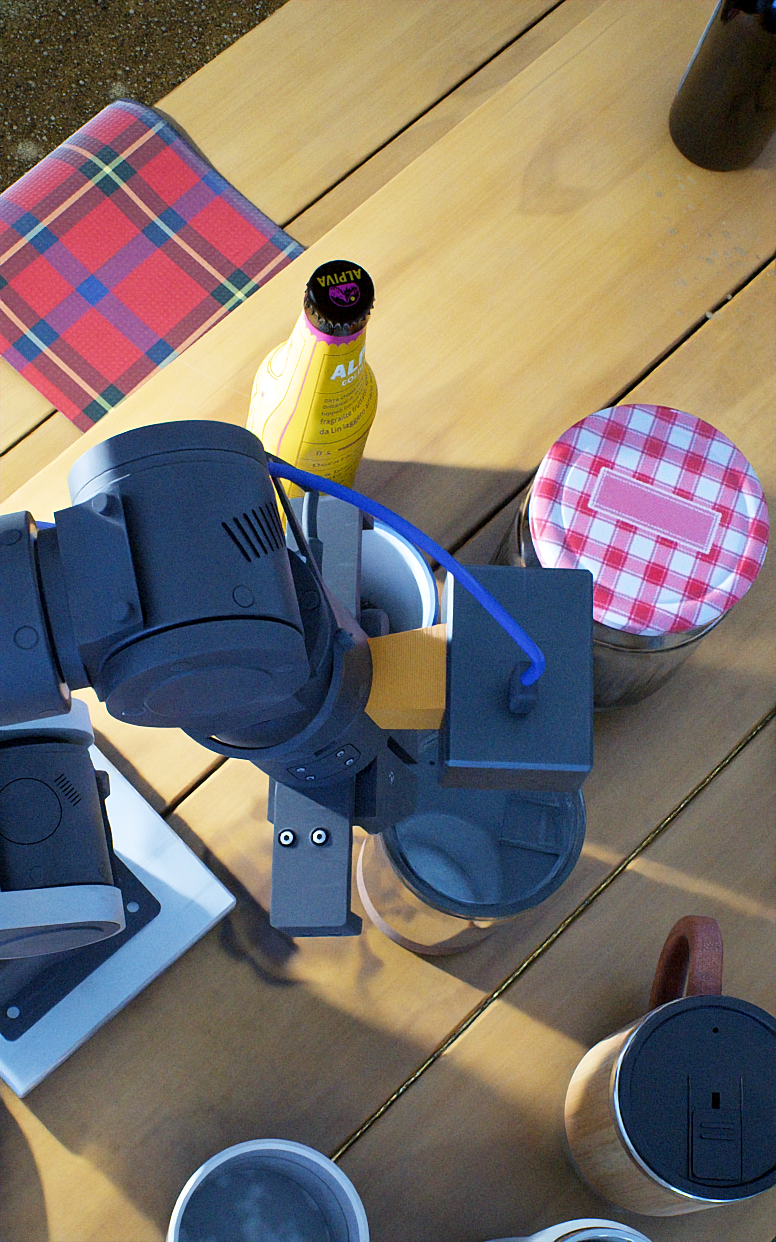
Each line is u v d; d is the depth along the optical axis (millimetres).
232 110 1447
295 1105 958
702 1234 964
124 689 575
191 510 575
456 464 1062
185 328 1392
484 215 1106
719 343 1101
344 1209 878
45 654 571
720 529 903
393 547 953
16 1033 933
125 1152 943
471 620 668
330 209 1434
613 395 1085
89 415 1366
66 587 574
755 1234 967
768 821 1027
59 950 847
